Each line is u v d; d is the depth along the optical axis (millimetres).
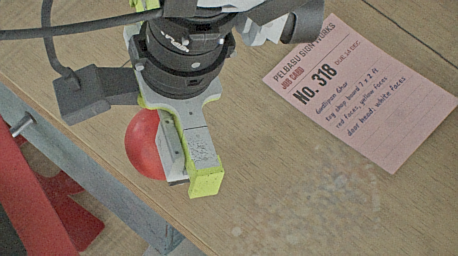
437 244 957
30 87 1025
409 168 994
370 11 1082
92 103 831
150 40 803
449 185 987
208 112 1017
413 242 958
